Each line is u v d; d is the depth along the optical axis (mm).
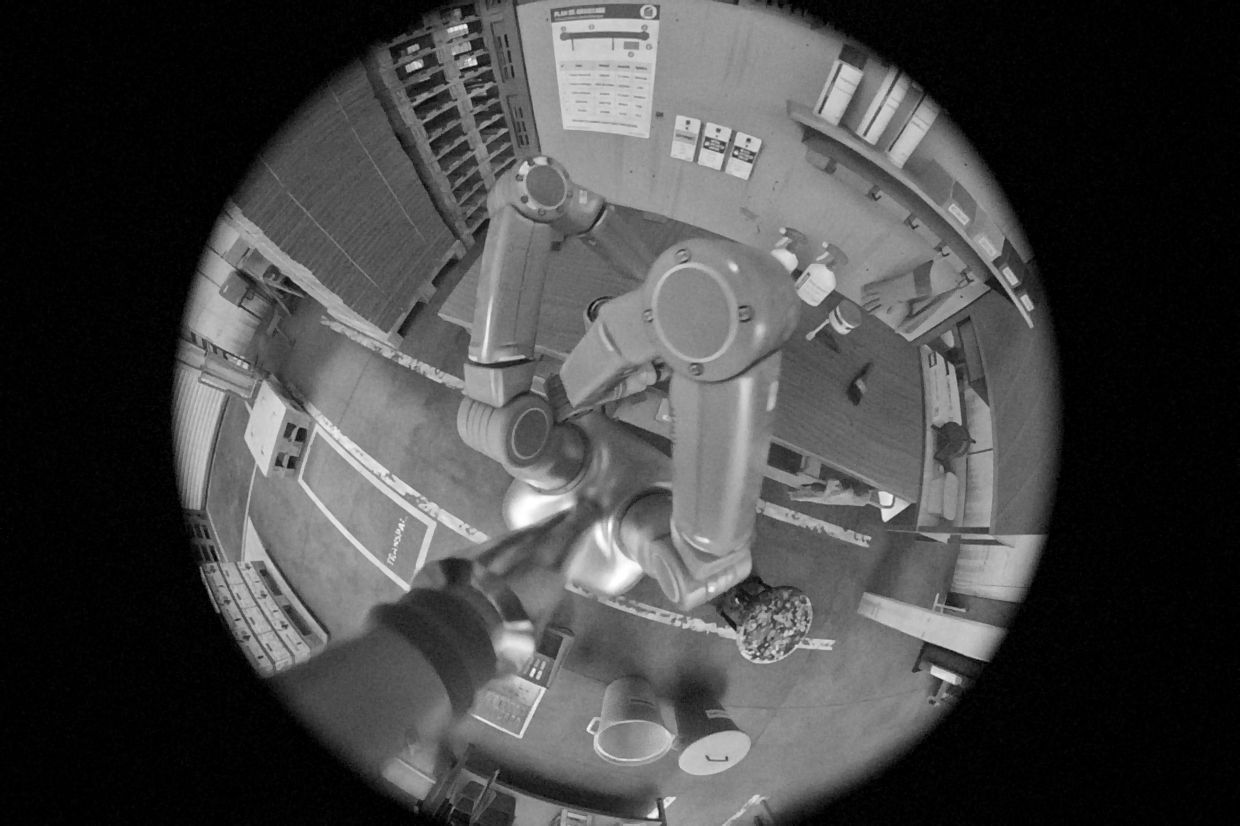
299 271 861
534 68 409
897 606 929
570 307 763
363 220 970
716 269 139
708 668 1176
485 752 925
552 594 104
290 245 627
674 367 197
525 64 394
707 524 248
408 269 1476
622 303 225
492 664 54
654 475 533
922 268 480
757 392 176
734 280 134
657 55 335
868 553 1325
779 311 148
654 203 836
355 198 842
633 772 921
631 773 918
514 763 912
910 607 836
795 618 855
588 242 404
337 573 1229
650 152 644
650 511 436
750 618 870
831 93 227
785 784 755
